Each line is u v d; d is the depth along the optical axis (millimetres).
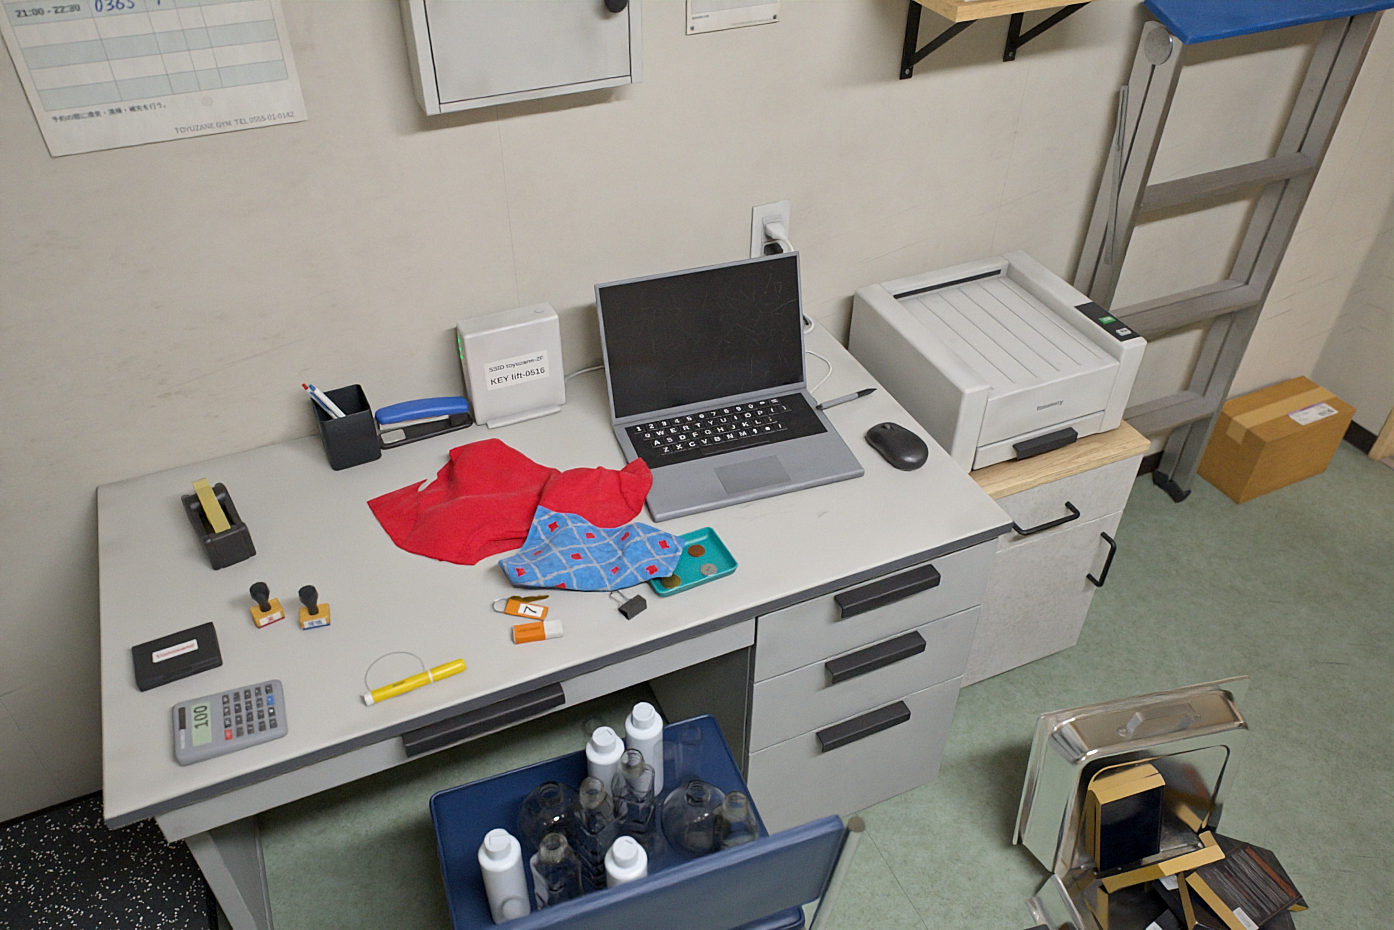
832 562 1469
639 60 1453
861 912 1838
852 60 1675
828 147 1754
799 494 1577
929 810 1989
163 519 1531
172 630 1372
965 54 1754
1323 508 2632
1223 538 2549
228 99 1344
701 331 1665
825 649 1569
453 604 1407
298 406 1646
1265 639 2310
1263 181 2048
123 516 1536
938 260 2004
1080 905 1772
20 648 1705
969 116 1832
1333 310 2637
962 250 2013
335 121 1416
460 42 1344
